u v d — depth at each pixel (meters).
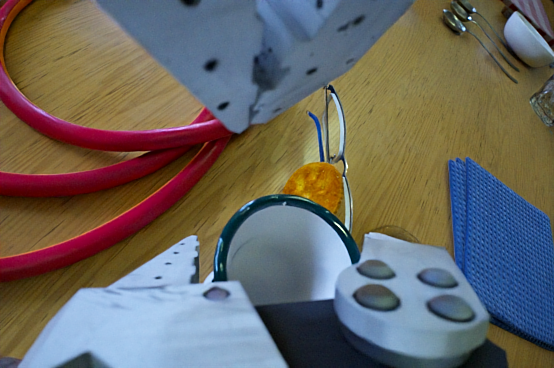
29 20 0.194
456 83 0.363
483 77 0.406
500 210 0.268
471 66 0.407
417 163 0.266
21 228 0.142
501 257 0.241
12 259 0.126
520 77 0.475
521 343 0.222
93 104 0.184
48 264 0.131
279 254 0.132
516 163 0.336
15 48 0.181
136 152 0.181
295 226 0.117
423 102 0.314
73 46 0.197
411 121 0.290
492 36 0.513
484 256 0.234
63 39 0.197
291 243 0.125
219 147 0.189
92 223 0.155
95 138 0.158
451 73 0.371
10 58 0.177
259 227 0.113
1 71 0.159
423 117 0.301
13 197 0.146
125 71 0.203
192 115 0.206
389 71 0.316
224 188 0.190
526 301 0.231
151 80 0.207
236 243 0.105
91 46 0.202
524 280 0.241
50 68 0.184
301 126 0.236
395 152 0.262
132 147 0.163
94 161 0.169
